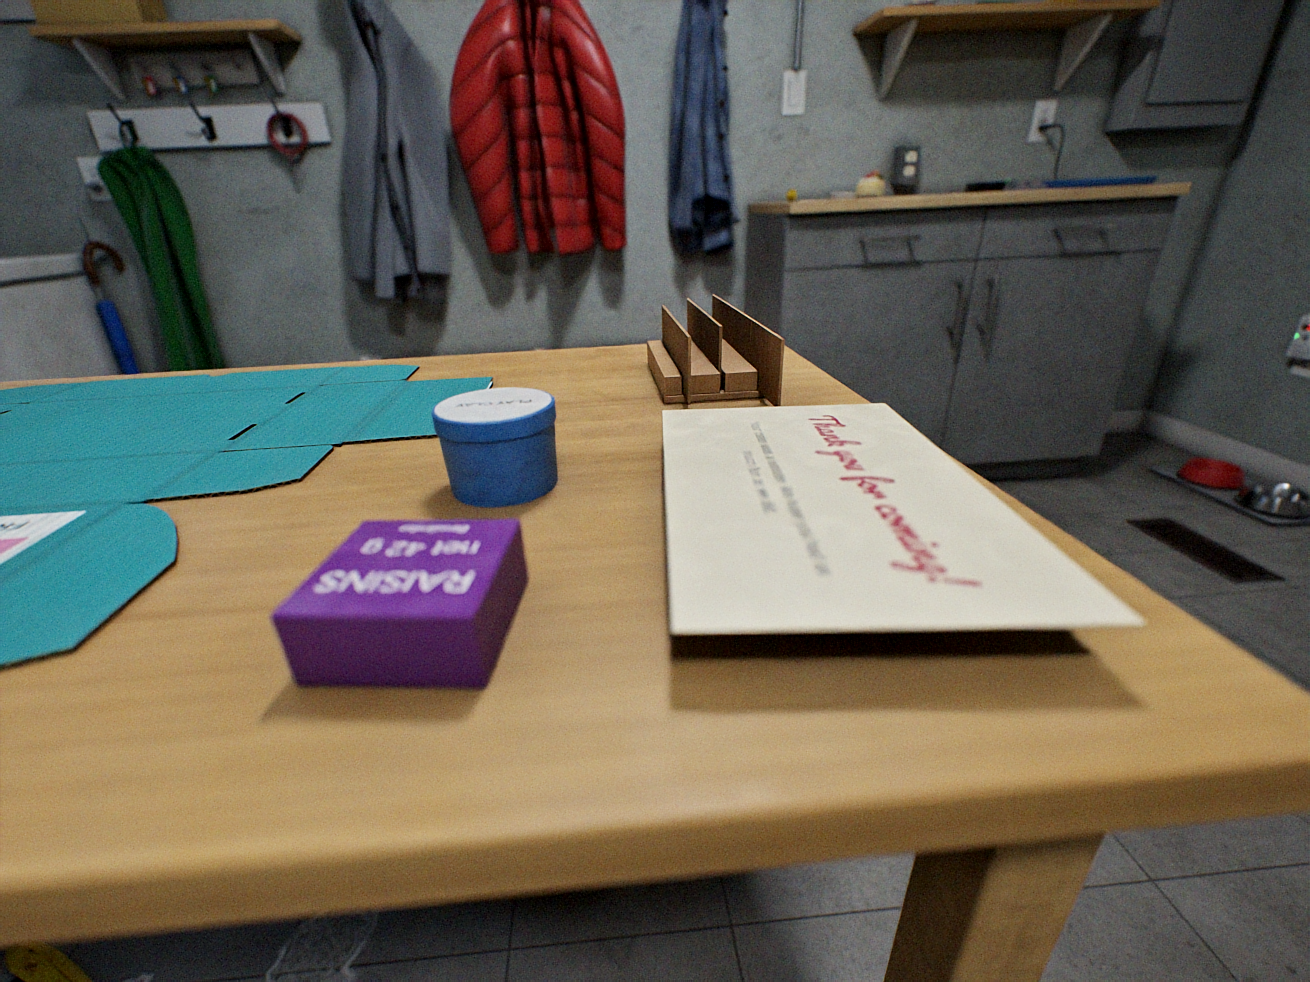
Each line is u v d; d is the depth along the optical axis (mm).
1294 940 779
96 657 219
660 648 210
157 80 1690
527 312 2049
